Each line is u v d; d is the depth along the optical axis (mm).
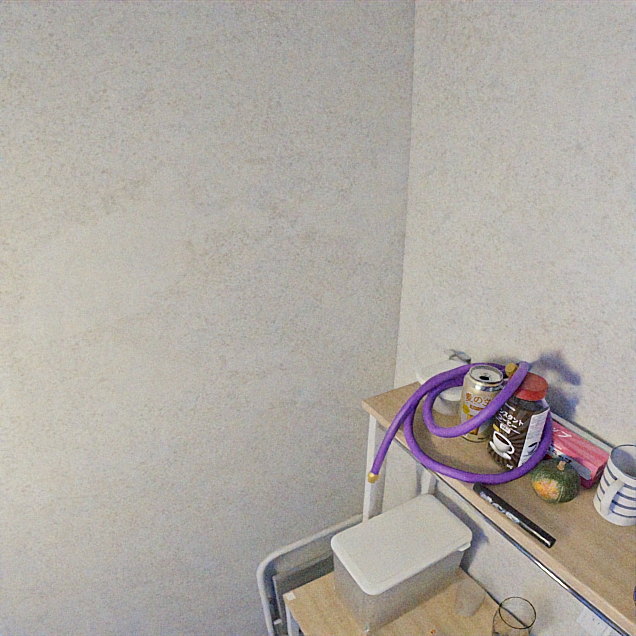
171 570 1009
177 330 812
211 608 1132
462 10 716
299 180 829
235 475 1003
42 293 667
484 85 724
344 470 1187
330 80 785
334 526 1238
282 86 746
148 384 819
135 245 721
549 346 728
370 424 884
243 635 1253
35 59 543
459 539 898
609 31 511
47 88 567
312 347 984
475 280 849
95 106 612
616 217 579
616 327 613
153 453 874
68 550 845
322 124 811
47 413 735
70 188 637
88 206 660
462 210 840
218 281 820
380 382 1133
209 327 843
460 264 876
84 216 662
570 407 709
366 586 799
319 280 932
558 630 785
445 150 843
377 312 1044
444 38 770
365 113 846
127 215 697
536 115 653
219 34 661
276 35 706
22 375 691
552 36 588
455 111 796
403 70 852
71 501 814
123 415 813
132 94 632
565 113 608
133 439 841
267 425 998
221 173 751
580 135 597
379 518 960
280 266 874
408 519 954
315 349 990
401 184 950
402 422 787
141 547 940
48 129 589
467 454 704
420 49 830
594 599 452
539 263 714
